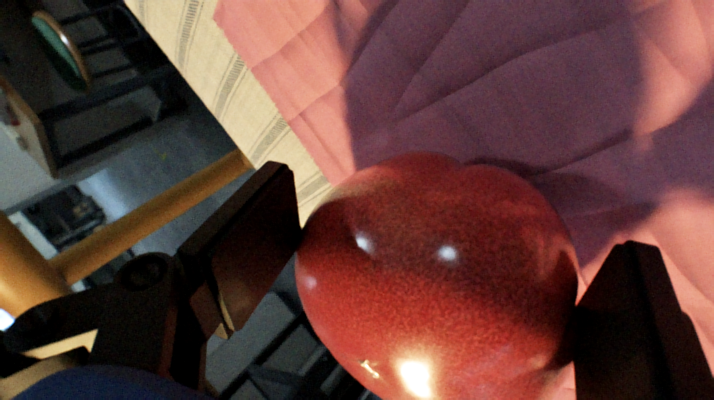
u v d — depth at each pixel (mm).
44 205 5901
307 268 105
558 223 82
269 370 1593
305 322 2754
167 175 2915
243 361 2444
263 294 106
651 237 92
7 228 468
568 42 80
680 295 96
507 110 97
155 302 71
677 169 81
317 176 167
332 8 112
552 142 94
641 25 71
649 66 74
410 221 82
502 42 88
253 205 91
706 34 67
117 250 944
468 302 75
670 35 70
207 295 84
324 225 99
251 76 156
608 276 82
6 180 1611
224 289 86
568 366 89
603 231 99
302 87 139
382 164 98
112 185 4247
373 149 135
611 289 79
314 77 132
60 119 1356
